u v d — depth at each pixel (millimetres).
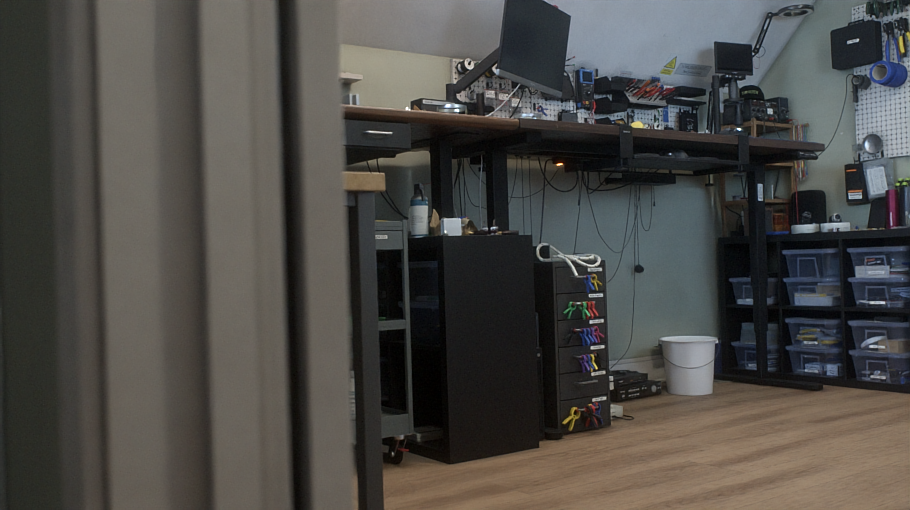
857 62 4624
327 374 696
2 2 928
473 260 3050
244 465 647
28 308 842
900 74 4434
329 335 697
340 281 702
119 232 612
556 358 3392
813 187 4943
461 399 3006
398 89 3871
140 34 624
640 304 4694
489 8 3930
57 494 749
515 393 3140
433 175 3486
